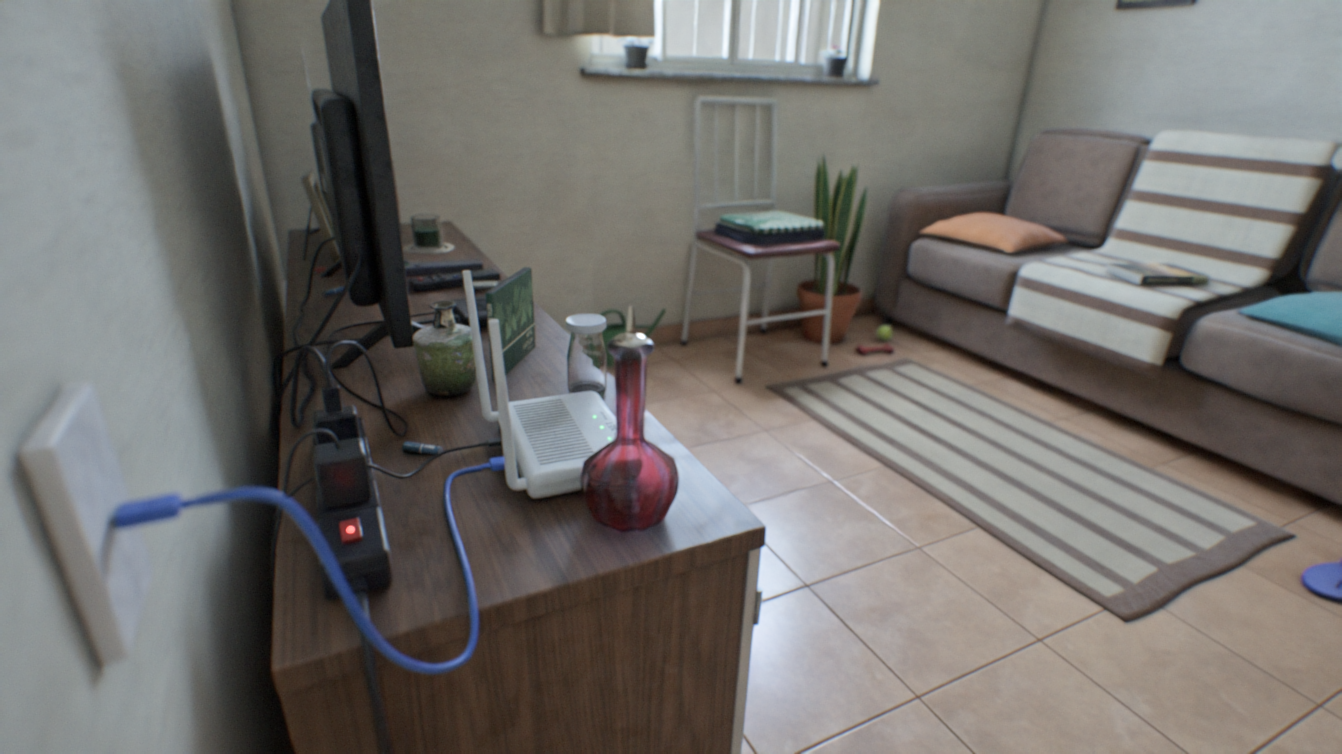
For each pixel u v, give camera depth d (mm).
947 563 1562
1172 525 1716
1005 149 3294
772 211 2621
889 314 3042
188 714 447
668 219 2627
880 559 1568
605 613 612
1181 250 2339
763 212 2611
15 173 324
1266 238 2139
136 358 464
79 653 306
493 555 599
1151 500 1820
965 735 1146
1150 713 1198
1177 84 2654
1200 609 1447
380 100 787
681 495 695
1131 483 1898
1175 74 2655
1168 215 2379
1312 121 2315
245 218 1295
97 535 315
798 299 3056
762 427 2156
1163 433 2204
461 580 568
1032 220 2859
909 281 2913
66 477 292
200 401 640
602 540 623
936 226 2769
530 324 1036
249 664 661
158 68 707
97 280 413
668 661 672
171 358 559
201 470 598
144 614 397
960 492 1827
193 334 659
